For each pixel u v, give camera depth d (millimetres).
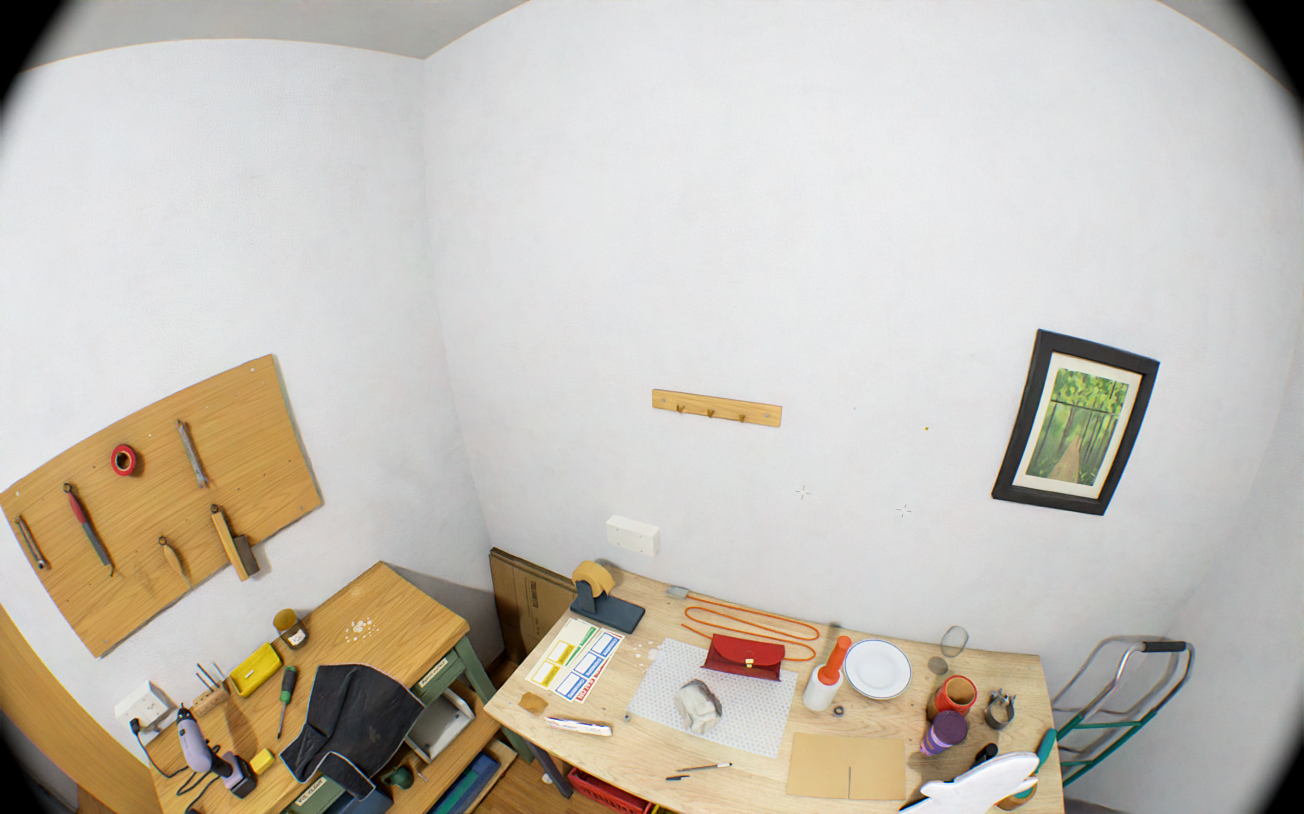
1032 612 710
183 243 450
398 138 888
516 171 886
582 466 1163
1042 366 538
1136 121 266
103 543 311
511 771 1190
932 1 378
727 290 798
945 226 565
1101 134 328
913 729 662
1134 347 435
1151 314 392
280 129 571
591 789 1037
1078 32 251
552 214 895
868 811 516
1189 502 410
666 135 714
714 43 590
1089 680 653
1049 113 373
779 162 652
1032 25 302
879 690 767
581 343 1002
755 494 952
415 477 1207
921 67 457
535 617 1510
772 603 1060
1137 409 445
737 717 777
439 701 1092
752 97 616
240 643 632
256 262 635
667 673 902
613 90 711
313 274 787
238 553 630
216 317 571
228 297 589
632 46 650
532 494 1319
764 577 1036
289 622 707
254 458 691
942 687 666
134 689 305
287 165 627
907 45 448
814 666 880
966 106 452
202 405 555
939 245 584
